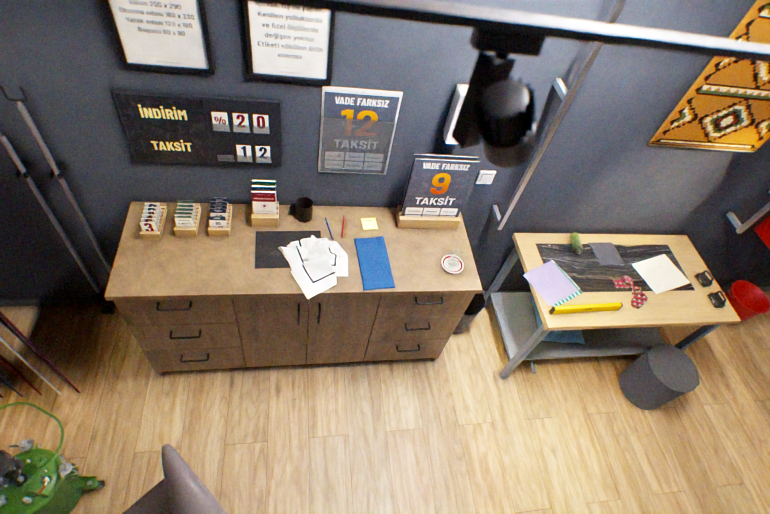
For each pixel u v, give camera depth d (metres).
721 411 3.060
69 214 2.150
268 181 2.060
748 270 3.504
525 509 2.478
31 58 1.559
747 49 0.825
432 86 1.851
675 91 2.031
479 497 2.473
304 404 2.605
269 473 2.365
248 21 1.537
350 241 2.215
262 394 2.597
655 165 2.407
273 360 2.554
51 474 1.891
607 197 2.571
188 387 2.549
